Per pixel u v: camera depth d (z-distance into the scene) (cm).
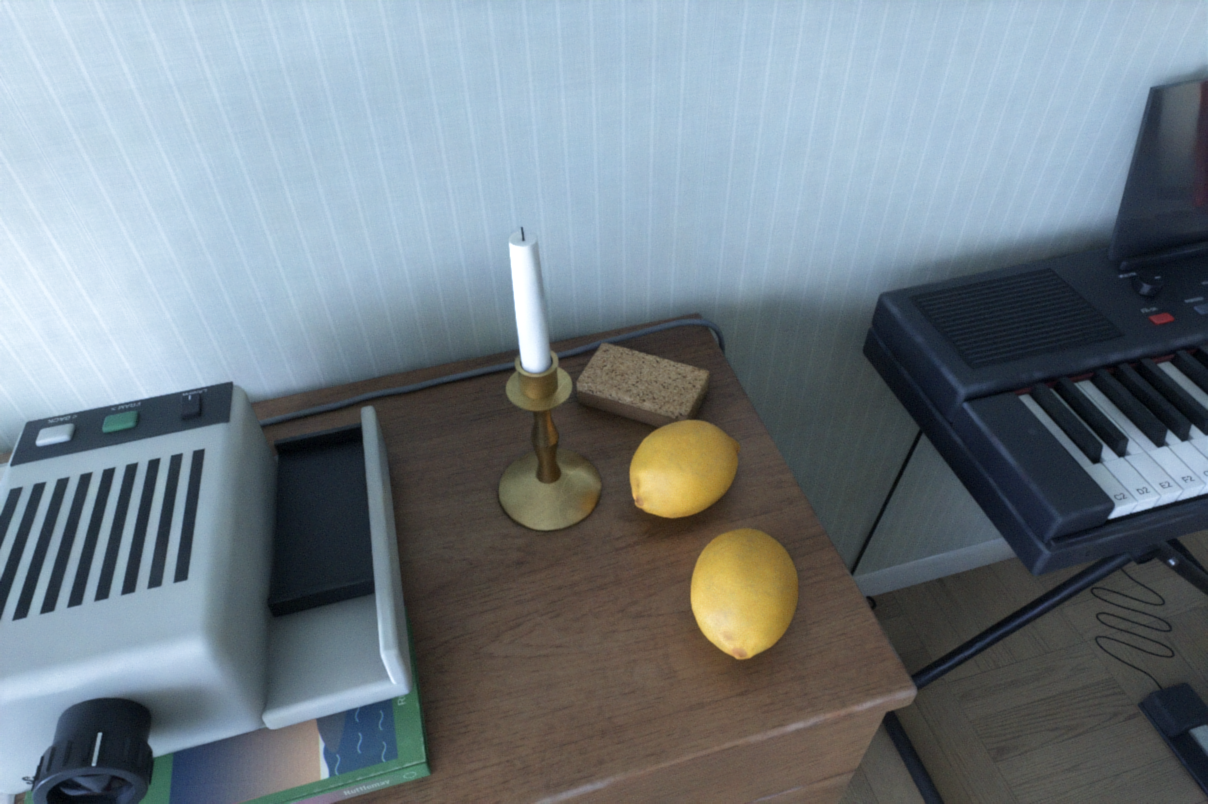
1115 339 80.1
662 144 74.3
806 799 70.8
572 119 70.3
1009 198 90.7
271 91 62.2
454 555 66.1
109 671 45.7
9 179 61.5
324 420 77.1
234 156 64.8
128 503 54.6
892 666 58.4
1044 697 136.0
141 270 69.3
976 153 85.0
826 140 78.8
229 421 60.7
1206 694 135.5
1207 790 124.3
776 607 55.5
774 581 56.0
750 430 74.6
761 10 68.1
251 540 56.9
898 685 57.4
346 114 64.9
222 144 63.9
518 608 62.6
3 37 55.2
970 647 126.4
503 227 75.9
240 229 69.2
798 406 106.4
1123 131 88.3
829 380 104.4
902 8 71.4
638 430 75.0
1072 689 136.8
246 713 51.1
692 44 68.5
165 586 49.2
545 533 67.3
